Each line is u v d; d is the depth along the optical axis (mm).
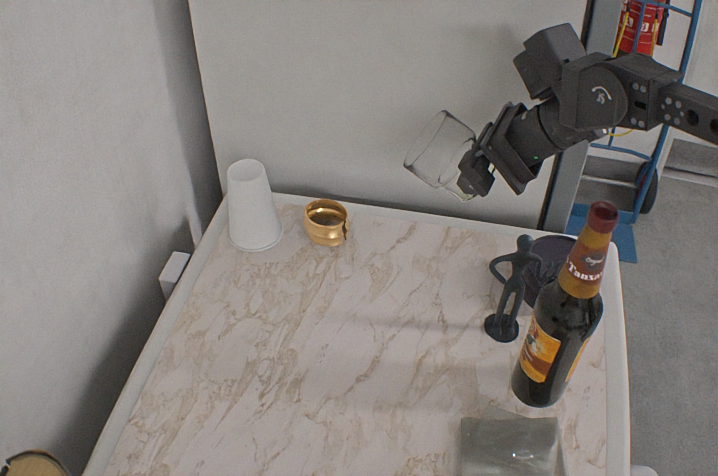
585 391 666
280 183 982
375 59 786
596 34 682
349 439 636
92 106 695
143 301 908
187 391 680
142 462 613
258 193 787
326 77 823
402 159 893
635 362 1682
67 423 724
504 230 863
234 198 791
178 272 824
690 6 1675
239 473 607
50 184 639
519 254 638
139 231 866
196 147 1016
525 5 682
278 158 946
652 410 1559
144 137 837
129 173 813
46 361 670
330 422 651
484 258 821
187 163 992
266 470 610
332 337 733
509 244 839
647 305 1835
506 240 845
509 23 704
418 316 754
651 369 1660
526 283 749
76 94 657
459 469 606
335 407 665
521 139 633
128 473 603
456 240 847
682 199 2207
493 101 788
